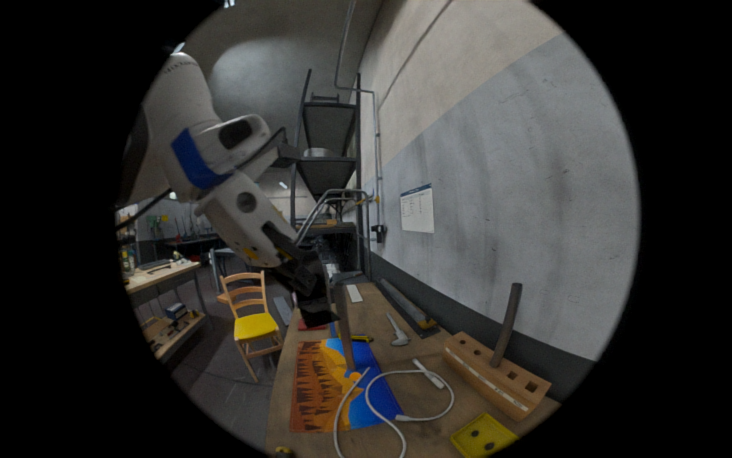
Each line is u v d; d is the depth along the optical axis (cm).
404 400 22.2
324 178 273.8
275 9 60.1
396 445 9.5
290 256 14.5
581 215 14.2
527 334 21.7
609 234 7.9
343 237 432.6
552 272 19.8
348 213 311.4
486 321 35.2
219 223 11.0
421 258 72.4
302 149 535.2
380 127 119.2
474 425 10.0
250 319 90.5
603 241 9.2
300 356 36.4
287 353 36.5
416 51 57.4
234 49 91.9
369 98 148.5
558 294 17.3
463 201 47.4
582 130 10.8
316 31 120.7
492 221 37.0
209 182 9.2
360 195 189.1
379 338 49.4
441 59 43.6
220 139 8.5
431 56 48.4
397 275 98.8
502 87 25.9
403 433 12.5
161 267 57.9
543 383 8.7
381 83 111.3
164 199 170.4
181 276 73.7
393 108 93.2
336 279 143.2
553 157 19.0
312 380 27.4
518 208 29.2
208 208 10.0
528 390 10.4
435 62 47.4
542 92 16.3
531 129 22.5
